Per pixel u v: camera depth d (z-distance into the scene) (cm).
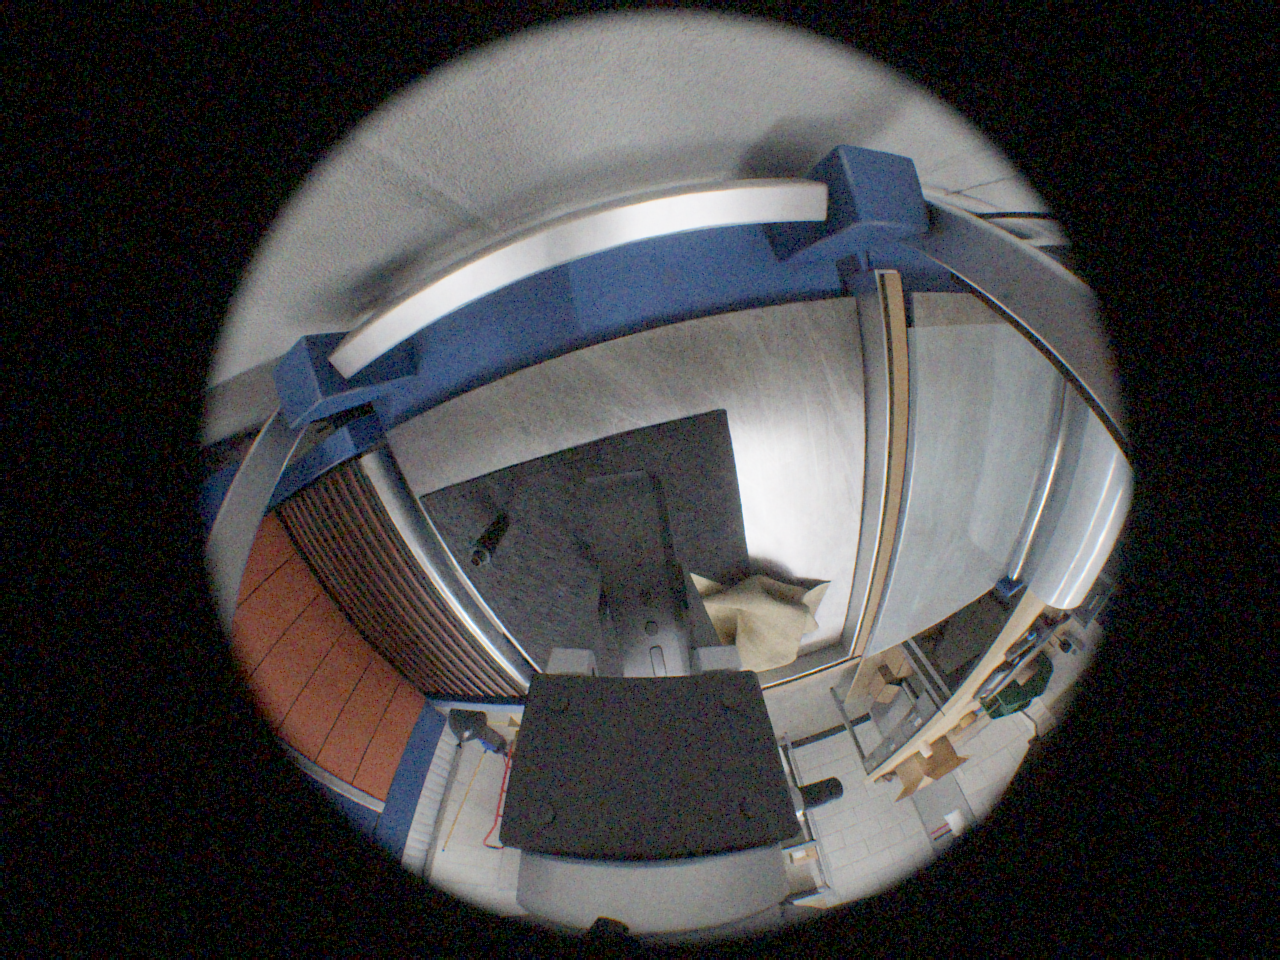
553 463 25.4
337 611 28.5
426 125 5.5
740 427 25.6
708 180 19.1
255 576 16.6
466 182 11.0
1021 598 47.0
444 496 25.9
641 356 22.7
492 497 26.3
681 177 18.1
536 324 22.3
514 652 37.3
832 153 9.7
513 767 5.2
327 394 12.8
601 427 24.8
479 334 22.1
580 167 13.9
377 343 13.1
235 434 17.9
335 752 17.0
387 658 36.1
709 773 5.5
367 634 33.9
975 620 118.7
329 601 27.7
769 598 28.5
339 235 8.6
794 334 22.5
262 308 8.0
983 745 88.6
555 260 13.0
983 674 55.1
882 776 122.7
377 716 27.2
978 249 8.6
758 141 13.4
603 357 22.6
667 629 13.4
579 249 12.8
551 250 12.5
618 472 26.1
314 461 20.1
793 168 17.3
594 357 22.5
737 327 22.2
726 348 22.8
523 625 33.5
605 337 23.3
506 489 26.0
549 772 5.2
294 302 10.4
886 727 216.8
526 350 23.1
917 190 9.6
